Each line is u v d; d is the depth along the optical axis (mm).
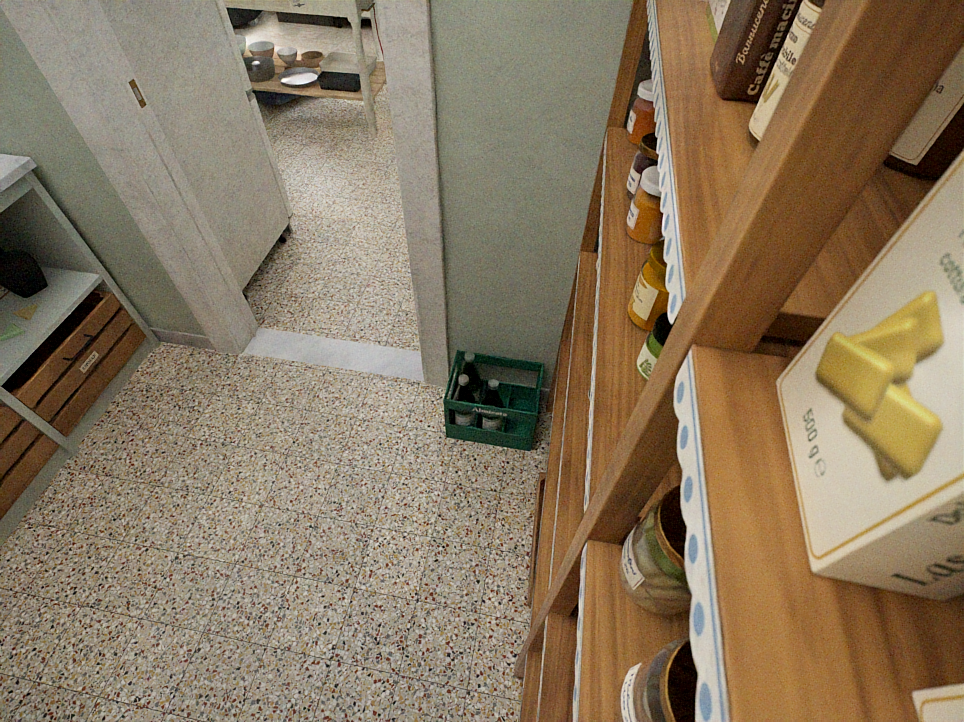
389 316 2293
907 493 160
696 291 281
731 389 261
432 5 1017
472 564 1619
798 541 212
